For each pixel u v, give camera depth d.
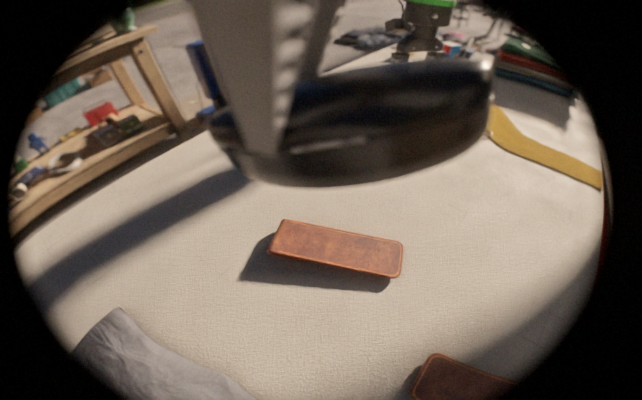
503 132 0.506
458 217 0.369
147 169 0.483
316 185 0.154
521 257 0.318
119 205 0.421
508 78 0.706
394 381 0.235
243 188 0.432
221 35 0.062
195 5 0.052
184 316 0.290
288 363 0.253
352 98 0.113
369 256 0.320
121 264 0.341
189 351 0.263
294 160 0.140
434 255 0.330
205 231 0.375
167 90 1.450
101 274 0.331
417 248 0.338
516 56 0.645
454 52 0.812
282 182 0.161
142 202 0.422
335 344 0.264
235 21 0.056
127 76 1.656
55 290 0.313
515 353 0.239
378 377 0.239
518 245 0.331
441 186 0.413
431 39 0.511
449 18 0.447
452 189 0.407
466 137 0.123
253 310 0.294
